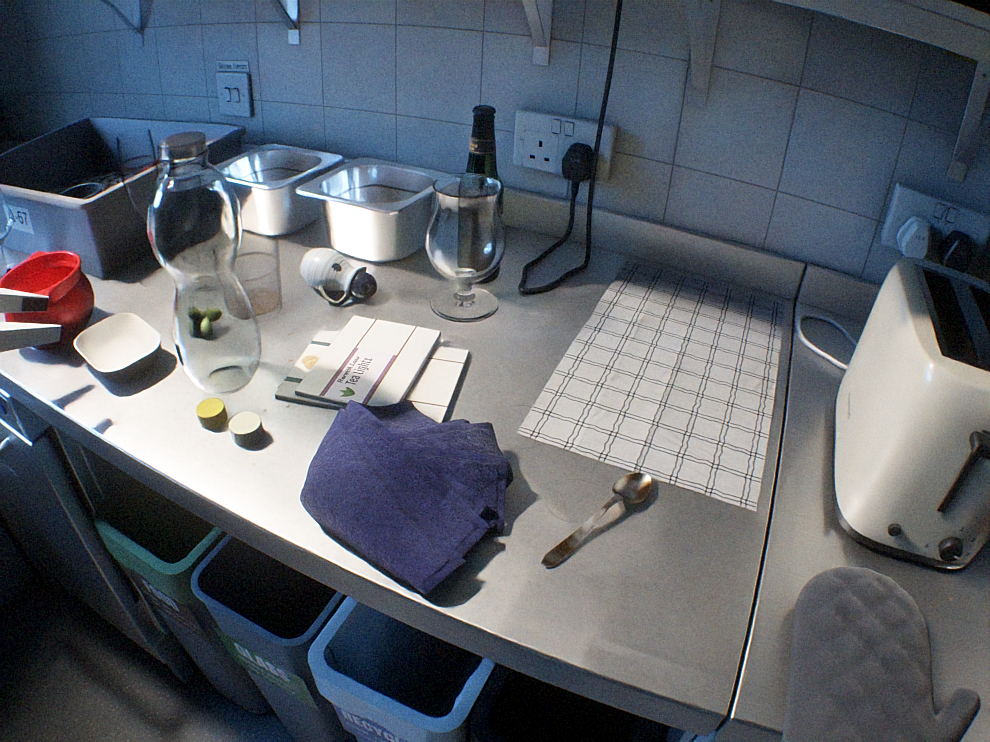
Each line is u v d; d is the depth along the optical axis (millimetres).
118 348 710
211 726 1161
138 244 883
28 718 1074
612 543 532
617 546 529
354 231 869
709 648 450
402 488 514
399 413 619
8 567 1294
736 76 765
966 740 363
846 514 532
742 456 621
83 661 1224
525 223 1005
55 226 828
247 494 550
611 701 449
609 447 625
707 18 736
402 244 882
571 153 866
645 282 894
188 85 1144
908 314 496
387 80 976
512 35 858
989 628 444
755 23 716
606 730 1220
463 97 943
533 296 848
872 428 507
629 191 920
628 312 827
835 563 514
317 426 628
